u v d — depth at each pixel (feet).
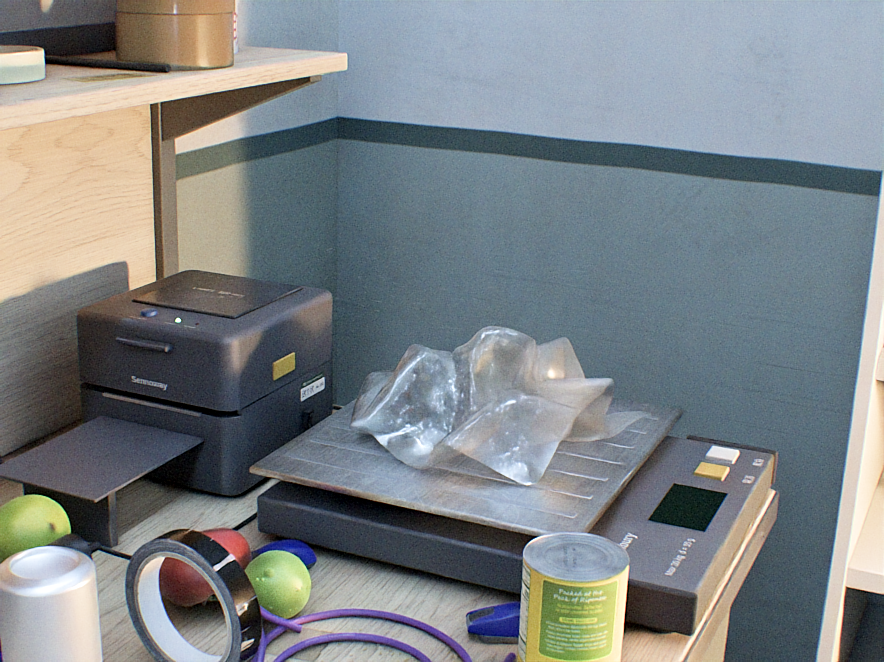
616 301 5.916
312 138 6.088
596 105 5.705
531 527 3.387
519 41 5.776
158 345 3.956
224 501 4.069
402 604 3.477
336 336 6.617
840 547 4.364
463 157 6.048
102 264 4.664
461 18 5.864
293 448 3.855
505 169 5.974
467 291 6.229
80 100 3.261
